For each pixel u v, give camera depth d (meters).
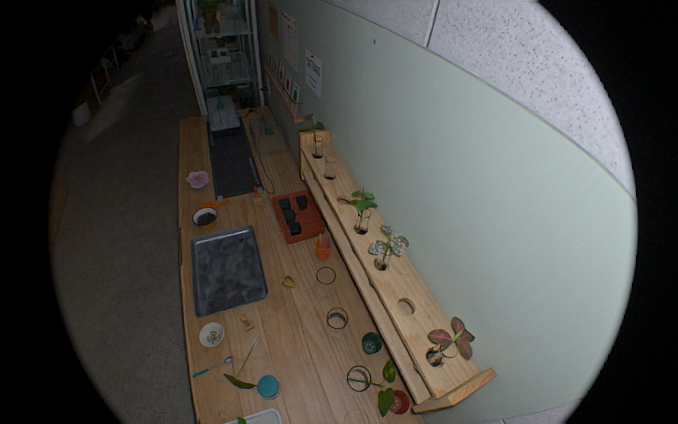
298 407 0.700
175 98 3.584
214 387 0.706
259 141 1.515
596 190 0.216
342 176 0.747
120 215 2.113
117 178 2.406
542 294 0.297
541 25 0.222
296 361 0.782
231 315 0.852
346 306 0.914
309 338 0.831
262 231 1.091
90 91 3.397
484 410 0.443
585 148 0.225
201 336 0.774
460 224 0.407
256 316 0.859
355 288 0.962
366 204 0.551
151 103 3.457
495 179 0.326
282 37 1.070
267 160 1.405
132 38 4.972
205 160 1.360
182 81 3.999
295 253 1.036
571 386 0.269
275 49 1.237
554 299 0.283
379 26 0.458
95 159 2.574
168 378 1.387
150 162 2.603
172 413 1.270
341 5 0.580
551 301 0.287
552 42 0.219
